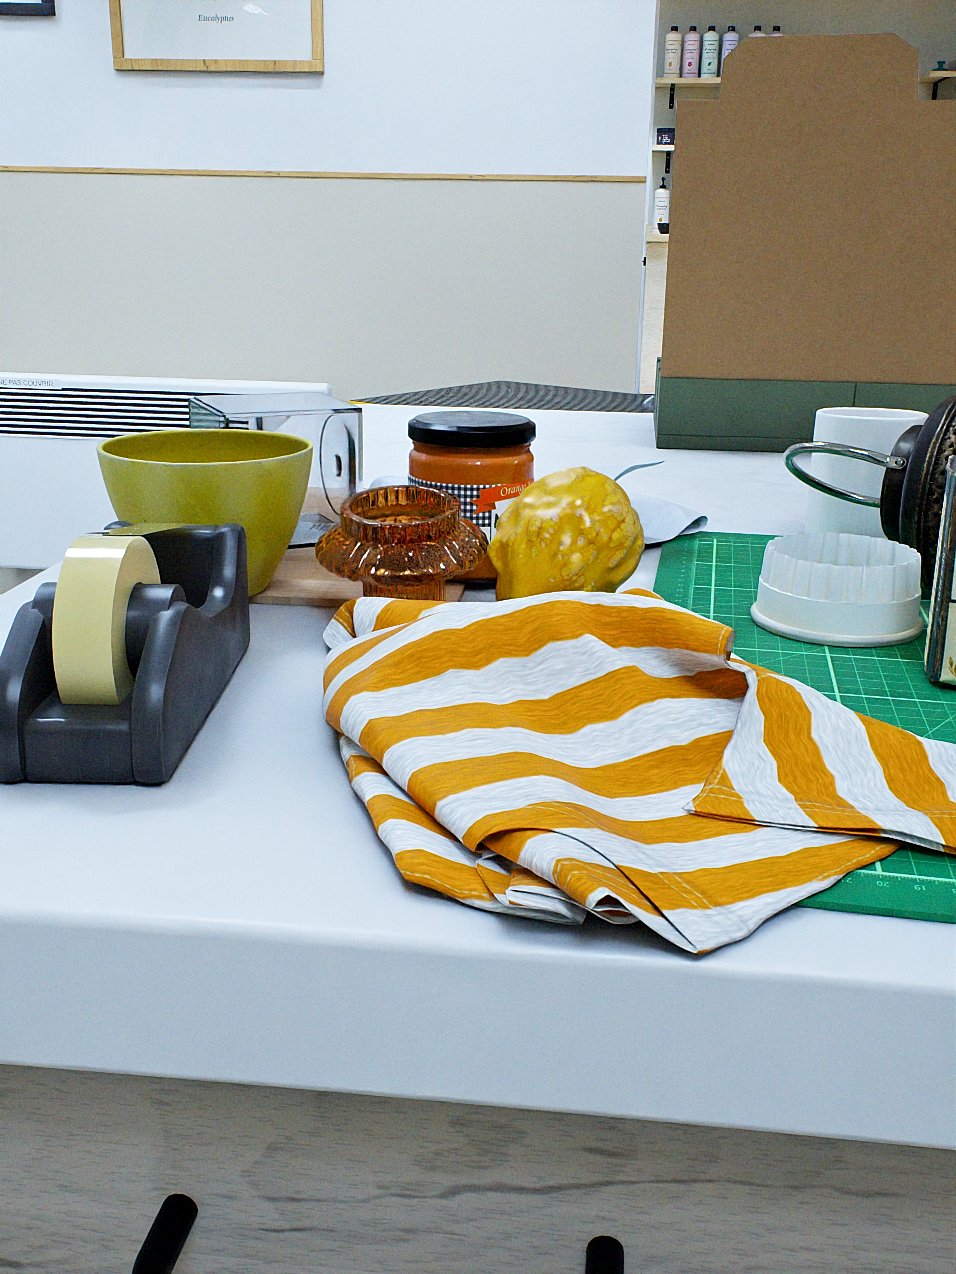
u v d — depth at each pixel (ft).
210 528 1.736
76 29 8.667
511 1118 1.193
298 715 1.565
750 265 3.405
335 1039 1.112
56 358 9.351
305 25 8.462
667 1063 1.081
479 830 1.162
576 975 1.066
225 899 1.135
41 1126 1.258
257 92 8.650
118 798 1.331
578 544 1.807
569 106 8.452
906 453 2.060
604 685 1.406
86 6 8.617
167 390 9.044
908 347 3.421
